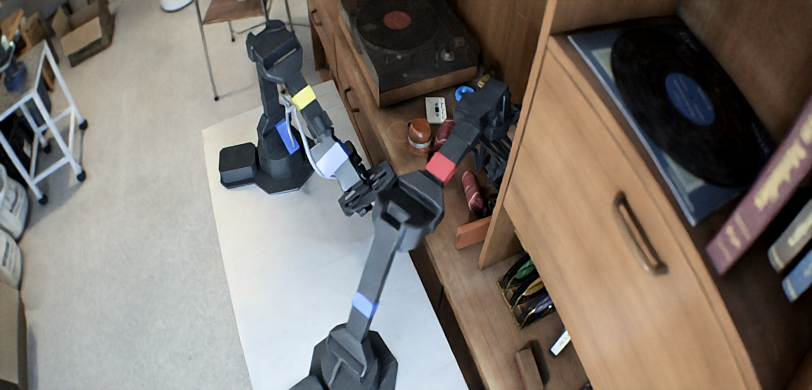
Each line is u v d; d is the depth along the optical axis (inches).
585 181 25.21
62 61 112.31
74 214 82.98
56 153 92.20
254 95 99.78
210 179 50.11
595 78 22.79
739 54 22.56
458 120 33.60
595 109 22.49
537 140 29.28
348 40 62.04
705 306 17.25
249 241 46.16
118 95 101.74
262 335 41.15
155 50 110.43
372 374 36.46
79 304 72.48
